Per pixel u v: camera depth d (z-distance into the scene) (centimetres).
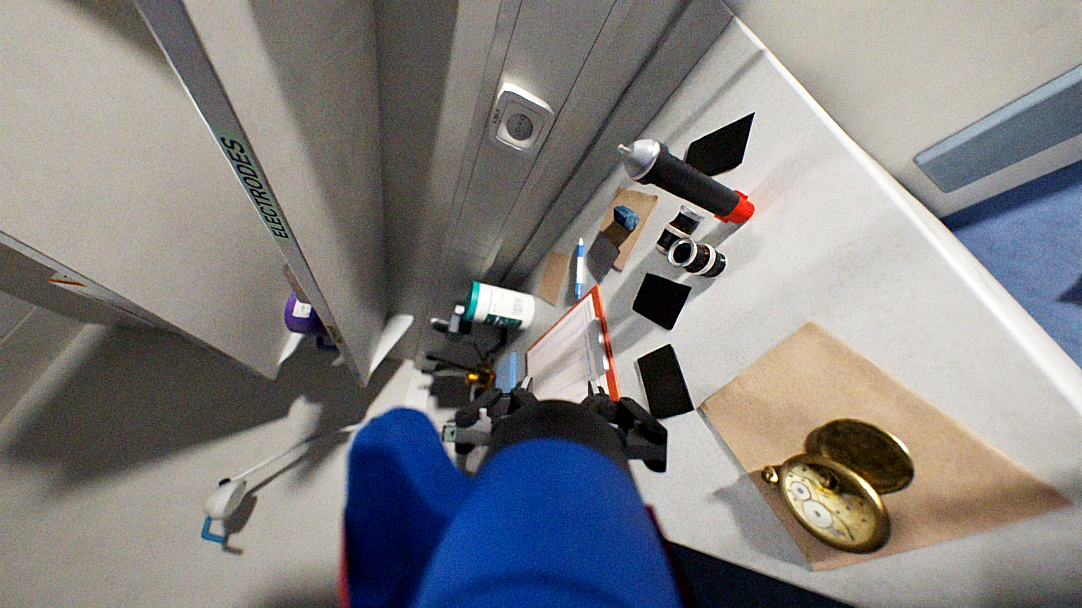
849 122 45.7
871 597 15.7
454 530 7.5
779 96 26.4
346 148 35.3
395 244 74.6
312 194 29.4
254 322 72.4
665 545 8.9
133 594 103.2
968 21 34.8
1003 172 53.7
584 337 47.7
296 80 22.5
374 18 34.6
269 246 71.2
